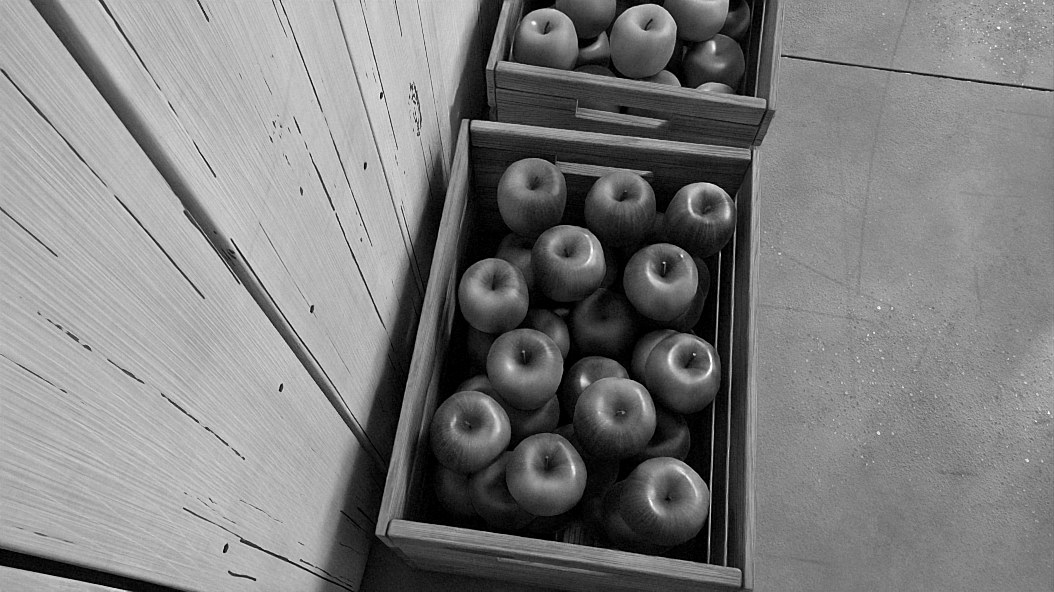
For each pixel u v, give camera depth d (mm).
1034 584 899
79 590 356
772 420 977
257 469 541
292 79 481
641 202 827
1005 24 1233
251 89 432
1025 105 1170
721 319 910
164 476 418
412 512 813
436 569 879
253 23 422
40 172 291
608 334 845
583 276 801
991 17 1239
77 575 447
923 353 1012
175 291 396
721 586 675
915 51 1214
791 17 1244
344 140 589
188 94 372
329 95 545
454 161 853
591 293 833
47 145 293
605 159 883
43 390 313
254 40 426
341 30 547
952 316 1033
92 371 342
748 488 706
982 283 1052
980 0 1254
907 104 1173
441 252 807
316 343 604
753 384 746
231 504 509
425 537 689
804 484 945
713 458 860
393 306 818
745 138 927
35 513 322
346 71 570
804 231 1087
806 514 930
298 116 499
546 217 844
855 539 919
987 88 1184
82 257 322
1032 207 1099
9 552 389
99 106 317
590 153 877
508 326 808
